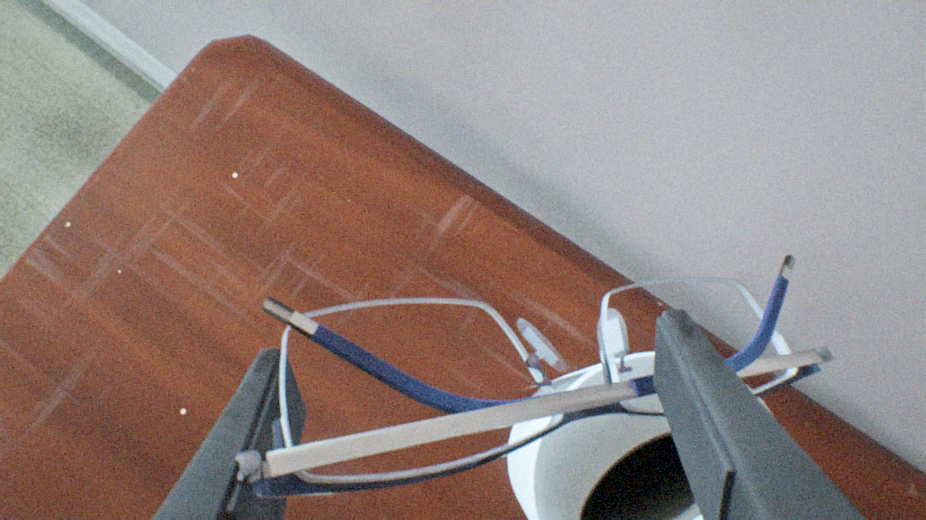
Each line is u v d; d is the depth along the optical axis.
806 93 0.164
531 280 0.303
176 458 0.289
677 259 0.305
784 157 0.191
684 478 0.211
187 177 0.320
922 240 0.181
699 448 0.093
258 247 0.310
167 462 0.288
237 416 0.101
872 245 0.198
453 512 0.280
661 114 0.214
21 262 0.316
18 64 1.162
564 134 0.274
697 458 0.095
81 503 0.285
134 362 0.299
